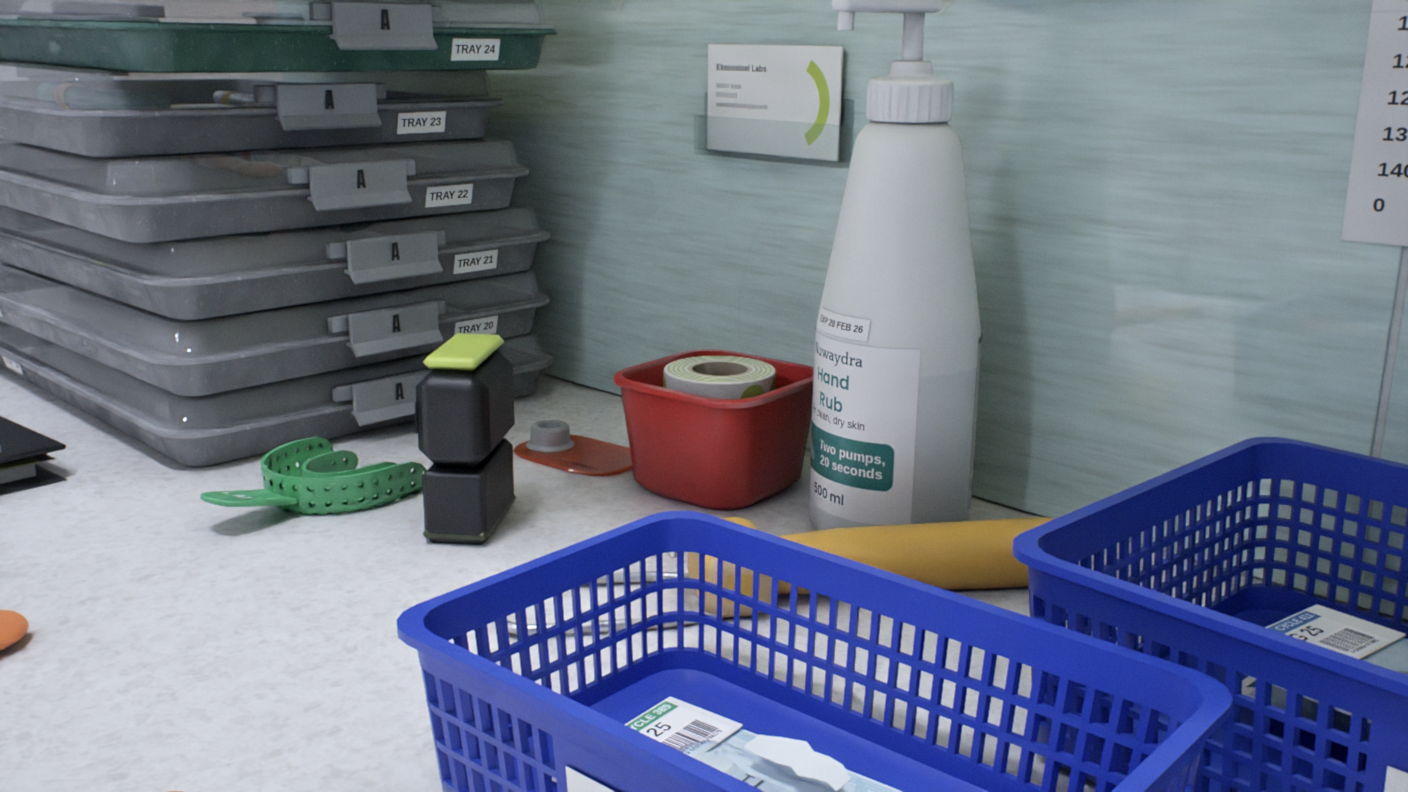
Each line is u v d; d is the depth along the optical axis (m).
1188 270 0.547
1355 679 0.328
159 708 0.439
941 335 0.548
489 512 0.579
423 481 0.572
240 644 0.484
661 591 0.452
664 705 0.429
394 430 0.741
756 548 0.434
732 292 0.729
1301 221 0.513
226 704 0.442
